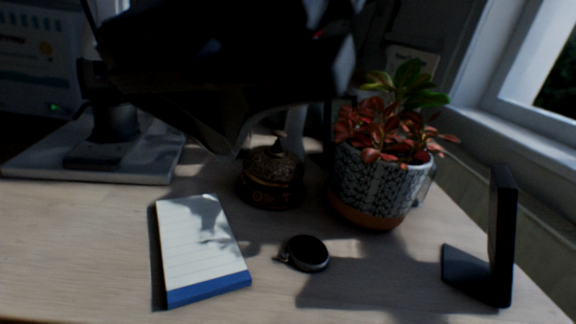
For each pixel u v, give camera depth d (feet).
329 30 8.007
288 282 0.888
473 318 0.869
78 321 0.693
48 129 6.639
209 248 0.931
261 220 1.139
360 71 5.035
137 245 0.931
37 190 1.102
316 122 1.989
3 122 6.622
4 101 6.577
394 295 0.903
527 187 2.261
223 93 0.395
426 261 1.066
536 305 0.953
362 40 6.544
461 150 2.805
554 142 2.364
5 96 6.529
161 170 1.273
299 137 1.532
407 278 0.976
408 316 0.841
